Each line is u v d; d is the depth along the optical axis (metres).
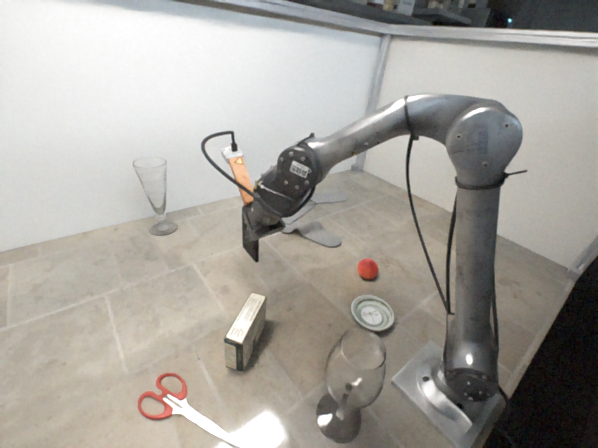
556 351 1.511
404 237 0.935
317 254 0.811
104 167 0.742
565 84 0.777
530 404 1.256
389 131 0.333
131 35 0.650
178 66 0.737
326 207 1.053
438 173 1.125
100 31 0.615
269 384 0.491
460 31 0.912
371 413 0.469
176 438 0.413
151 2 0.644
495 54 0.879
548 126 0.828
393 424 0.458
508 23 2.611
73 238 0.759
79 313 0.570
